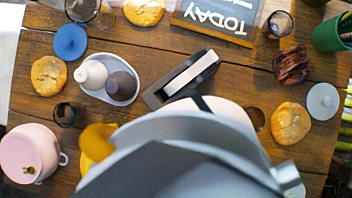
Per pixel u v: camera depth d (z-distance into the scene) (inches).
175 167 2.08
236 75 20.66
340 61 20.00
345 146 32.64
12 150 19.48
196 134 3.11
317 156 20.61
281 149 20.78
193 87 19.43
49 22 21.36
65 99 21.67
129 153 2.79
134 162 2.51
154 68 21.04
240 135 3.50
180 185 2.17
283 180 3.28
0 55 30.18
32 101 21.89
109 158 3.00
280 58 20.35
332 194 55.64
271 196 2.50
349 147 32.61
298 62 19.53
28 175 19.45
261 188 2.51
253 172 2.73
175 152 2.38
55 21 21.32
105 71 20.00
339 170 26.57
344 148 32.71
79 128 21.80
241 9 20.04
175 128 3.24
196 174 2.35
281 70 20.08
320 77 20.21
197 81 19.49
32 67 21.34
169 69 20.97
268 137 20.79
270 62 20.42
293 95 20.45
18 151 19.45
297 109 20.08
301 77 19.84
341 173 26.03
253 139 3.75
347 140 33.28
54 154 20.70
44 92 21.35
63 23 21.29
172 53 20.87
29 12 21.43
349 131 32.50
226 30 20.22
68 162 22.01
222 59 20.65
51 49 21.49
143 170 2.26
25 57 21.70
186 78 18.71
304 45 19.90
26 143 19.29
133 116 21.38
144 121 3.65
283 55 19.86
